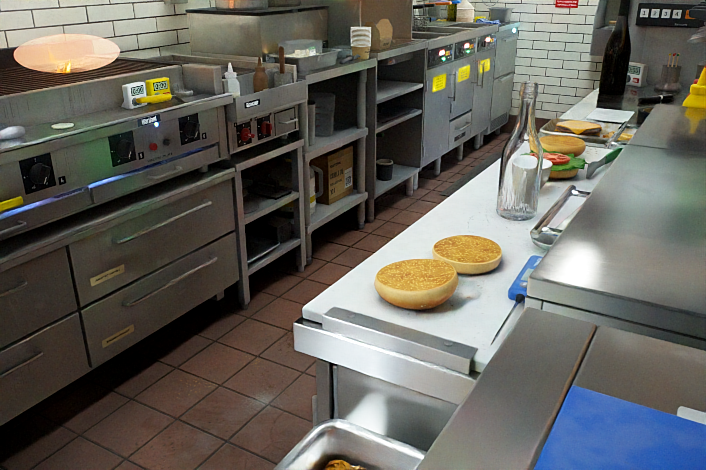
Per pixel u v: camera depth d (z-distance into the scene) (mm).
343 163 3203
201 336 2442
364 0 3653
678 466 255
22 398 1778
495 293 795
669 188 841
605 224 726
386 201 3804
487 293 795
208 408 2042
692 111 1272
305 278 2888
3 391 1722
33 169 1673
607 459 258
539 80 5022
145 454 1852
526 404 320
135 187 1995
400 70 3689
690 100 1350
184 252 2225
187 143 2154
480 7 5059
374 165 3318
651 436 271
